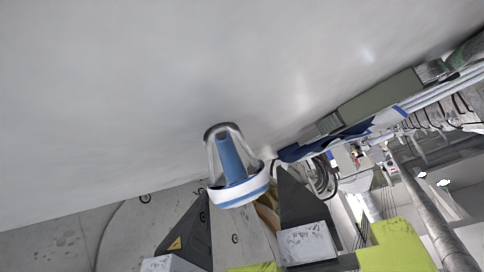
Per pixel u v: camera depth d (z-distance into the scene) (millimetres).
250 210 468
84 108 58
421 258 61
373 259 68
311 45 76
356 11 66
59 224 214
